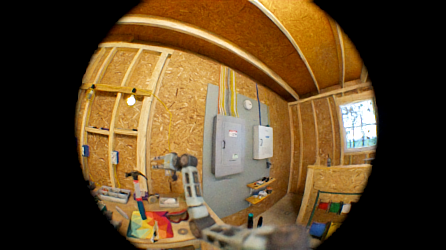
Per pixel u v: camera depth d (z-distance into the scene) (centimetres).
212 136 104.3
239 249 12.3
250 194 123.8
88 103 34.0
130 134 63.0
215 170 90.5
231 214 102.2
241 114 131.0
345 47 45.7
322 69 109.5
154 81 78.2
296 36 72.6
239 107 130.7
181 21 63.9
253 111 145.5
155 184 67.2
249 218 113.3
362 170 35.8
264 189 142.1
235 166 103.7
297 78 155.4
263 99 168.9
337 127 132.8
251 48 108.8
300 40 76.0
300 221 80.9
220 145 97.1
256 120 146.7
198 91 103.3
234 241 14.7
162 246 20.4
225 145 99.8
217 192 97.7
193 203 31.4
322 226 41.6
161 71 87.6
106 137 51.1
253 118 143.4
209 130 103.3
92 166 34.7
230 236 17.9
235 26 77.1
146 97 73.4
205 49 112.8
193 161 43.0
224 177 105.3
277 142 178.7
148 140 78.2
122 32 44.7
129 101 56.4
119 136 60.3
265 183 121.7
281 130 193.6
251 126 138.8
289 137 215.8
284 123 206.5
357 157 82.1
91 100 37.6
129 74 63.7
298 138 214.7
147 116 73.2
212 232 20.0
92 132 40.3
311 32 57.7
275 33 78.0
